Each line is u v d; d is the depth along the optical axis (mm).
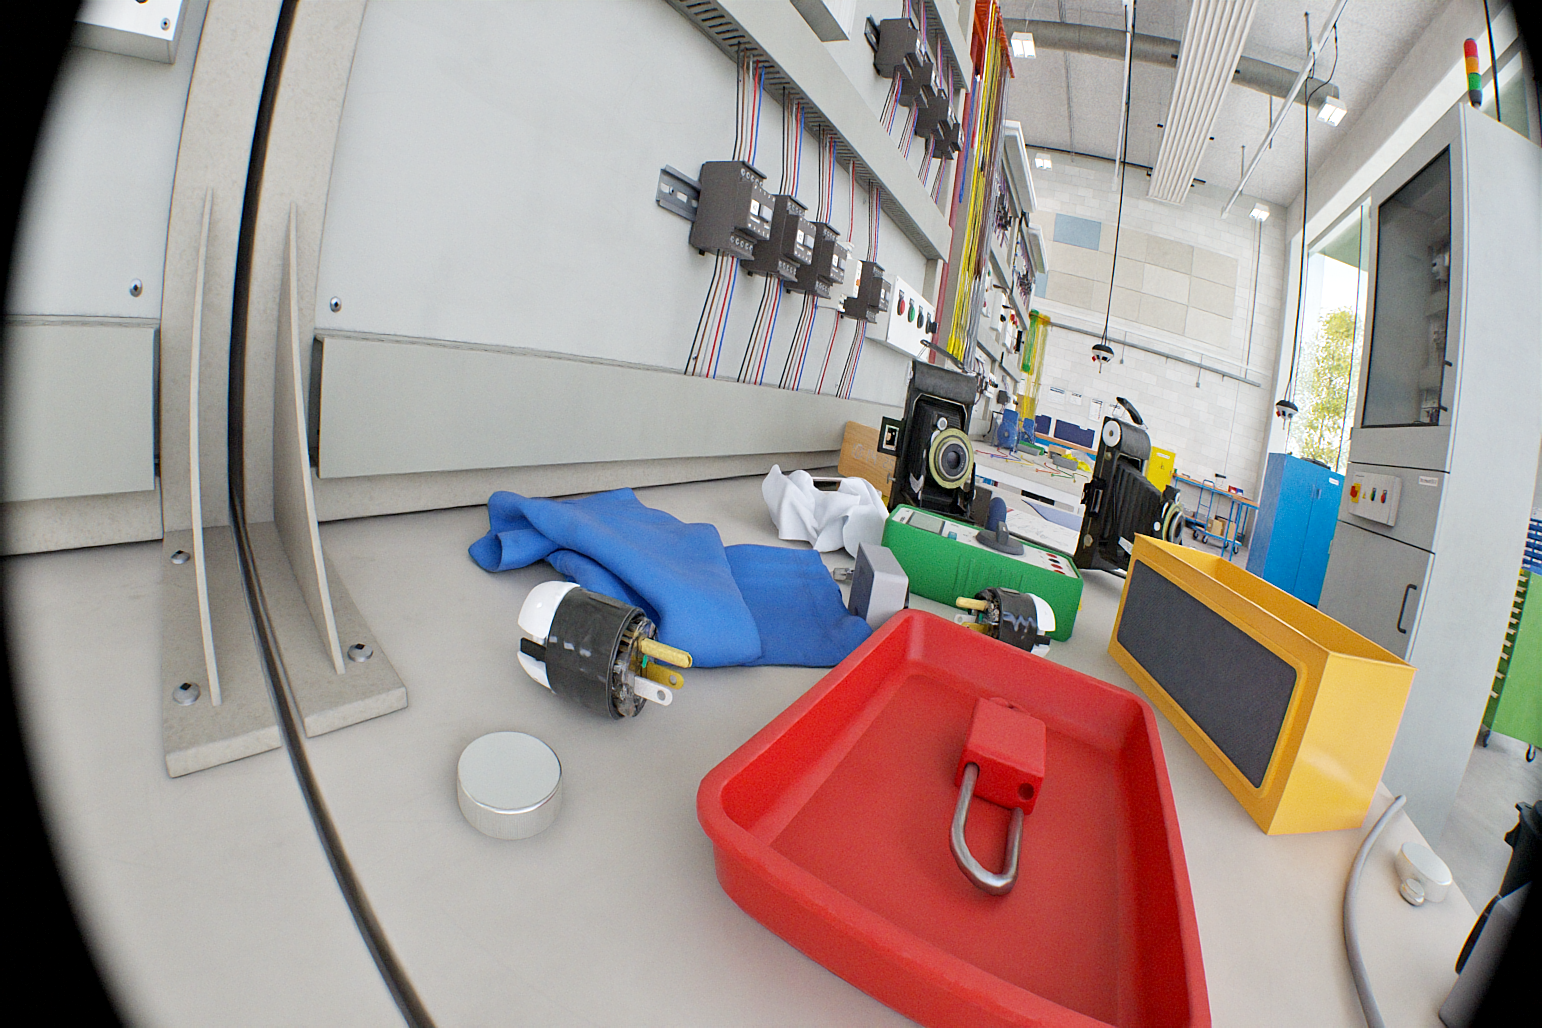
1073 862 181
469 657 224
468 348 367
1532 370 720
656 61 479
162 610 136
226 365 205
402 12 266
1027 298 4326
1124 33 6831
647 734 218
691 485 628
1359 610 1366
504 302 403
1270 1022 105
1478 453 869
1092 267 11966
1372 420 1558
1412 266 1396
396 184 300
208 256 183
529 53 363
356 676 170
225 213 187
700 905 147
